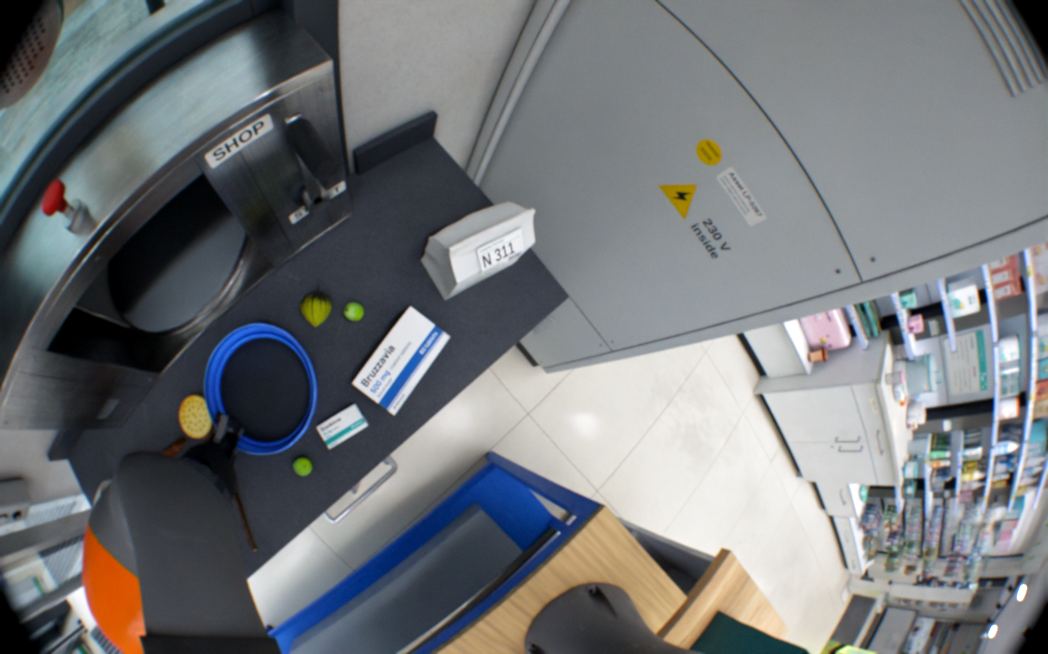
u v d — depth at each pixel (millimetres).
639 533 1074
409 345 478
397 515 1254
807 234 392
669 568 1091
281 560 1040
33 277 91
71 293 133
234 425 334
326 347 475
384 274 523
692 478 1750
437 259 511
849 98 236
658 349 824
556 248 870
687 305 666
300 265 479
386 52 343
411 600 983
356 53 311
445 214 574
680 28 330
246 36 200
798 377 1766
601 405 1637
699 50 336
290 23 219
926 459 1239
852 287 373
